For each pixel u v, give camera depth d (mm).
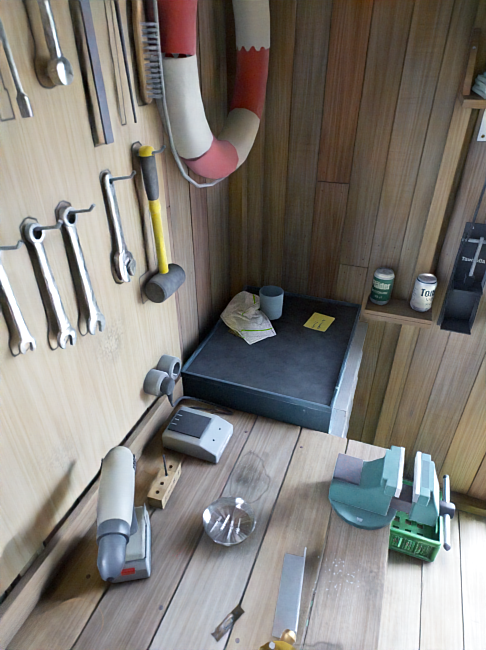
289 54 1299
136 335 982
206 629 779
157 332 1073
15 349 658
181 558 885
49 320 714
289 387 1220
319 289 1672
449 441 1830
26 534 762
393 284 1570
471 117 1225
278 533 928
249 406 1240
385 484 885
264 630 777
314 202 1512
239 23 1137
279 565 872
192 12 789
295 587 834
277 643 683
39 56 598
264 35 1152
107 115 717
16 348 660
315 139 1397
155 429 1149
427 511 885
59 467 813
